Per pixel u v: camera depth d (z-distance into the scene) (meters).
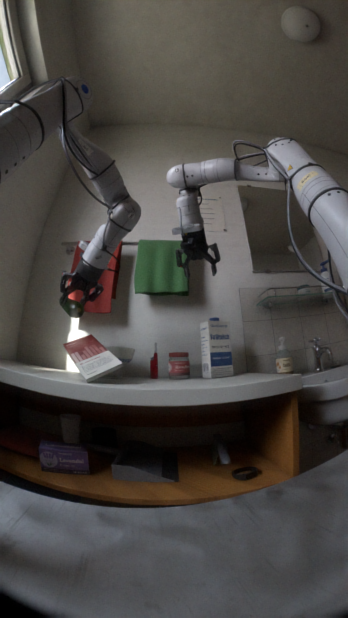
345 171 1.576
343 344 0.876
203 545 0.097
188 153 1.361
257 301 0.938
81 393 0.361
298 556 0.055
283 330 0.888
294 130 1.564
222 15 0.771
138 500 0.272
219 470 0.423
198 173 0.595
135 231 1.039
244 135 1.563
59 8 0.482
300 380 0.421
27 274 0.843
